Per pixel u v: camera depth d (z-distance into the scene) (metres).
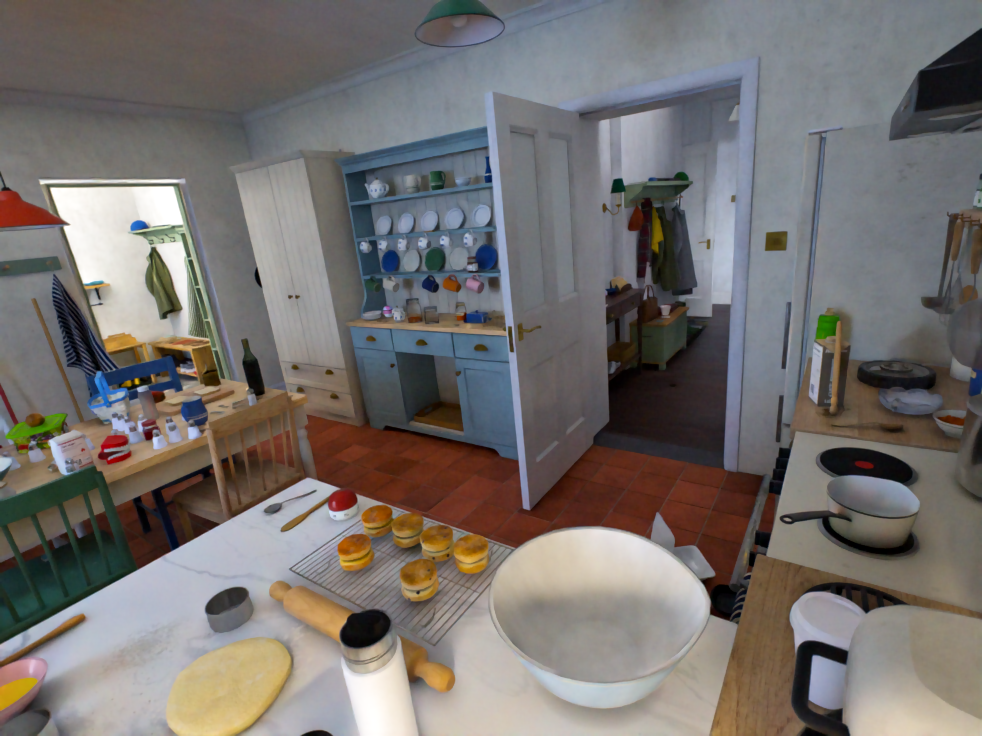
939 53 1.953
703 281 6.485
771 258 2.483
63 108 3.425
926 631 0.336
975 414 1.010
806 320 1.941
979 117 0.782
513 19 2.793
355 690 0.550
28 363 3.398
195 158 4.136
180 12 2.355
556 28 2.716
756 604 0.811
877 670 0.322
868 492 1.000
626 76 2.596
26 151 3.292
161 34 2.578
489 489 2.972
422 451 3.550
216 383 2.850
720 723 0.635
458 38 1.818
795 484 1.140
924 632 0.336
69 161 3.477
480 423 3.367
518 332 2.437
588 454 3.273
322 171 3.592
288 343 4.264
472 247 3.442
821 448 1.283
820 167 1.773
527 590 0.776
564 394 2.974
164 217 5.708
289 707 0.713
